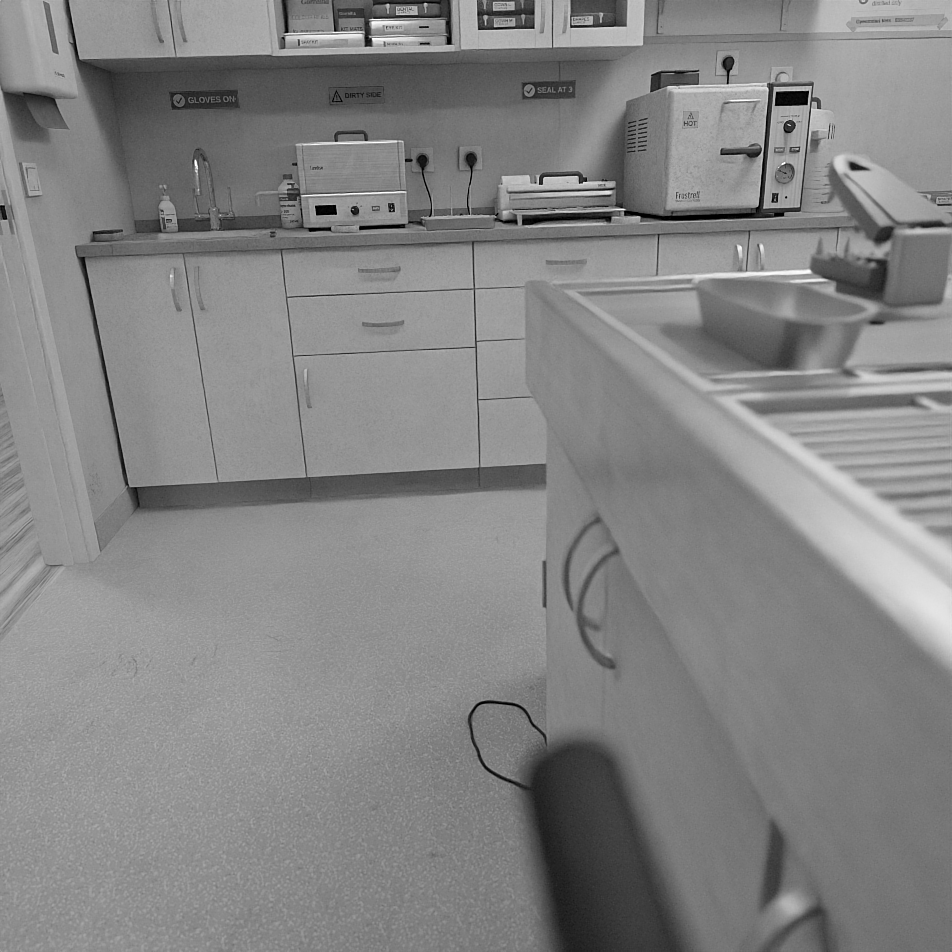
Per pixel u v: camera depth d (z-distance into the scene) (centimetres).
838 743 30.4
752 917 47.0
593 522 81.8
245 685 179.1
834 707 30.6
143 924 121.8
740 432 43.9
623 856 15.1
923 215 77.7
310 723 165.8
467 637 194.8
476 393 269.2
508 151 298.2
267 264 249.6
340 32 255.3
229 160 291.7
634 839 15.7
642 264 258.8
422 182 299.6
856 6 290.8
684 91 242.5
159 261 246.7
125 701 175.0
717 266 260.9
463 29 254.5
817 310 69.5
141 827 140.3
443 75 287.7
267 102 286.2
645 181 273.6
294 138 290.9
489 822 138.9
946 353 65.3
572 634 102.6
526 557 234.4
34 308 214.6
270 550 244.4
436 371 265.5
